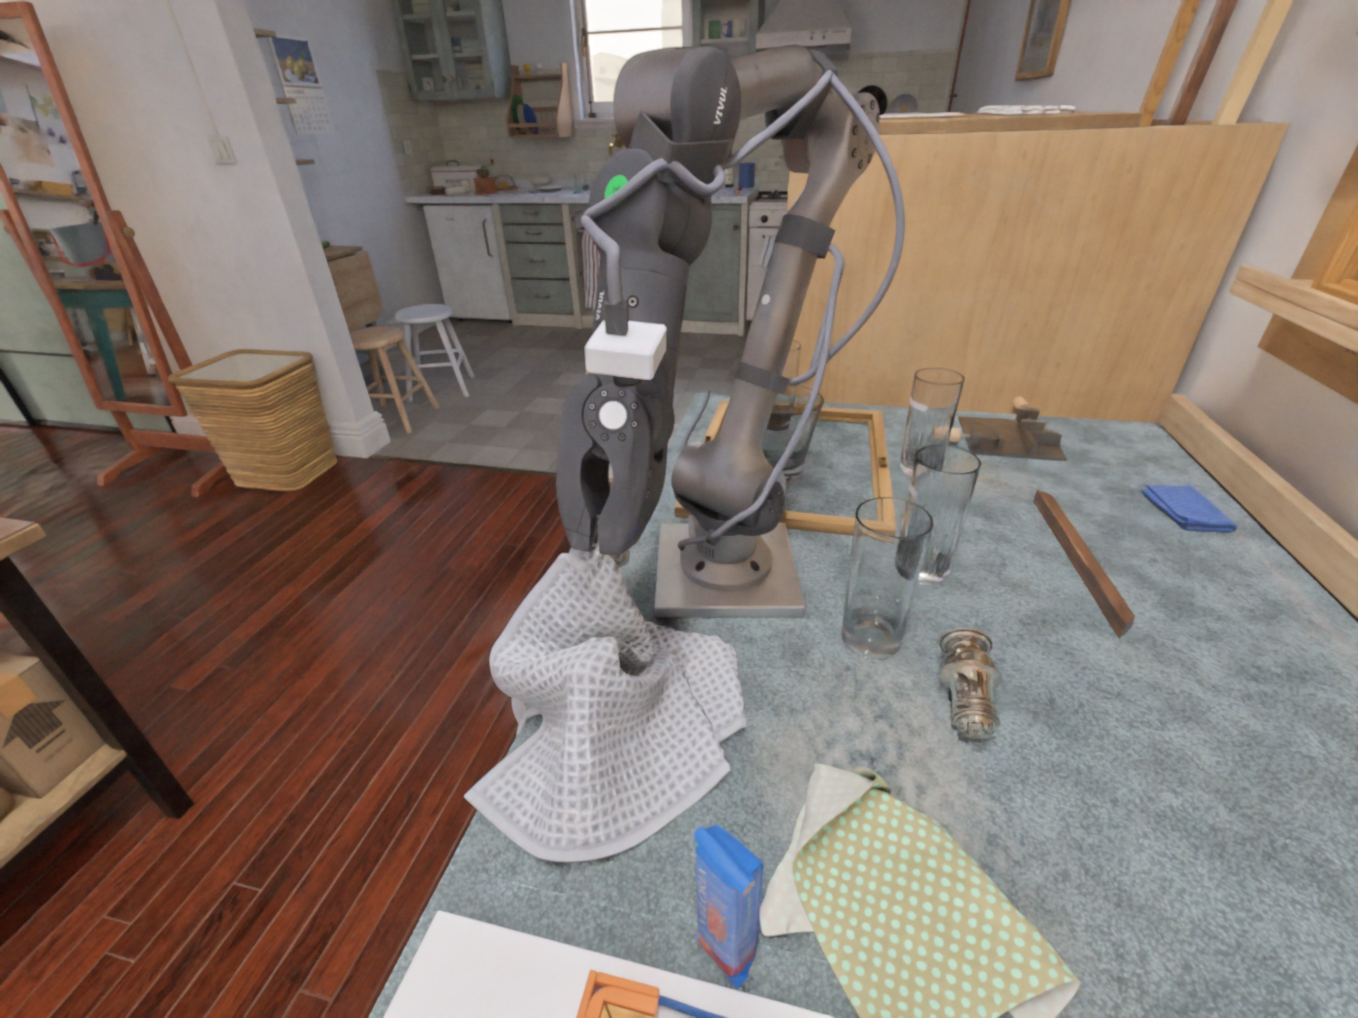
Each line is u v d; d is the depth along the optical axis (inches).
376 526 93.24
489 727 61.80
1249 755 19.76
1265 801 18.47
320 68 137.88
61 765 47.12
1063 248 37.46
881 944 15.46
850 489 34.12
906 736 20.62
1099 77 59.97
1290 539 28.39
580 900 16.59
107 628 75.76
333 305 102.29
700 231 17.49
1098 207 36.03
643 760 19.40
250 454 98.68
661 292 16.68
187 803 55.00
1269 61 36.04
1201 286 36.89
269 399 93.70
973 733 19.81
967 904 15.49
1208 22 39.09
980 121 35.20
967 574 27.66
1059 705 21.54
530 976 14.96
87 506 100.49
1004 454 36.69
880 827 17.20
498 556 85.98
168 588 82.00
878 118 22.45
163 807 53.77
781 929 15.69
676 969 15.20
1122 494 32.95
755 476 23.96
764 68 18.21
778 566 27.54
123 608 78.83
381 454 113.53
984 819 18.18
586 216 16.45
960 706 20.20
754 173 163.76
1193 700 21.59
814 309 42.65
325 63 139.06
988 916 15.27
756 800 18.84
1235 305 36.59
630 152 16.20
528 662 20.20
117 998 43.59
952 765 19.68
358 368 109.17
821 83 19.66
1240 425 35.07
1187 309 37.66
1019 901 16.30
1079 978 14.87
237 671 69.13
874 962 15.15
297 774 57.96
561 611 19.93
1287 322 31.42
